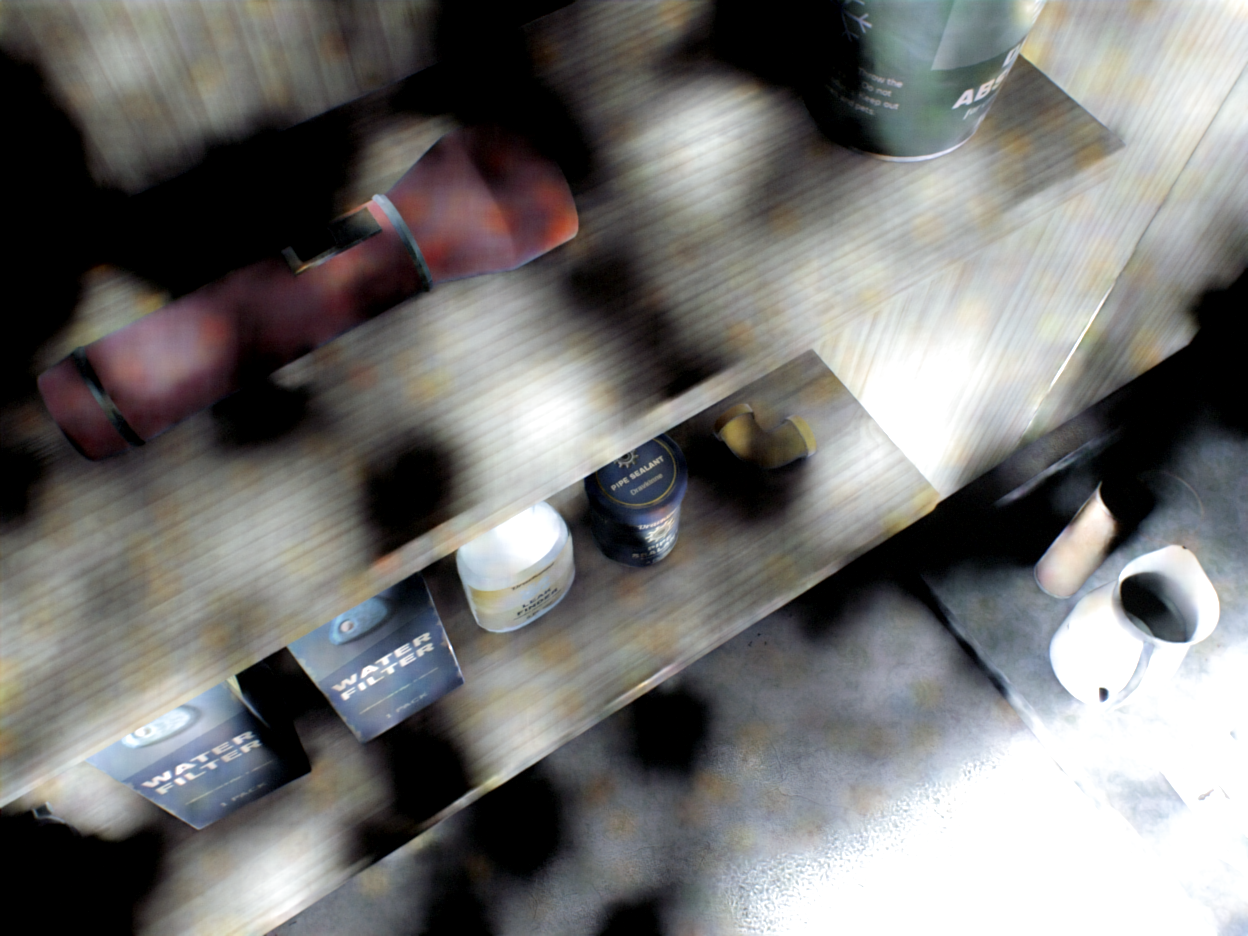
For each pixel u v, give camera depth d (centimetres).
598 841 141.9
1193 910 135.4
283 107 47.3
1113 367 162.1
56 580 38.0
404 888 139.3
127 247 44.8
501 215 40.1
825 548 73.7
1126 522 136.0
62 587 37.9
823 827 142.8
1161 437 169.5
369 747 67.4
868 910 138.1
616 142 47.5
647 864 140.6
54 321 43.1
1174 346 173.7
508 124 40.5
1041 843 141.9
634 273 44.2
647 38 50.5
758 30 50.7
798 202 45.9
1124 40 85.9
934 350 114.6
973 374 127.8
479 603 65.9
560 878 139.8
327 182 46.4
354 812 65.6
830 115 46.1
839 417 78.4
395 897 138.8
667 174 46.7
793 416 75.6
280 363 40.2
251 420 41.0
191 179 46.5
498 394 41.6
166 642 37.0
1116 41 85.3
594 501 66.8
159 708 37.4
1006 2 39.1
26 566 38.3
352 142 47.5
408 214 40.1
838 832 142.5
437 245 40.3
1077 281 123.5
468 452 40.4
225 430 40.8
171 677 36.5
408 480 39.8
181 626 37.3
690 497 75.4
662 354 42.4
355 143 47.5
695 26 50.8
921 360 114.6
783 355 44.0
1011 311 118.7
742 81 49.2
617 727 148.8
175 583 38.0
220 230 45.2
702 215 45.6
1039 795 144.7
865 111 44.5
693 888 139.3
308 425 40.9
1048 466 167.5
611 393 41.6
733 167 46.8
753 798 144.5
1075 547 145.9
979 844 141.8
